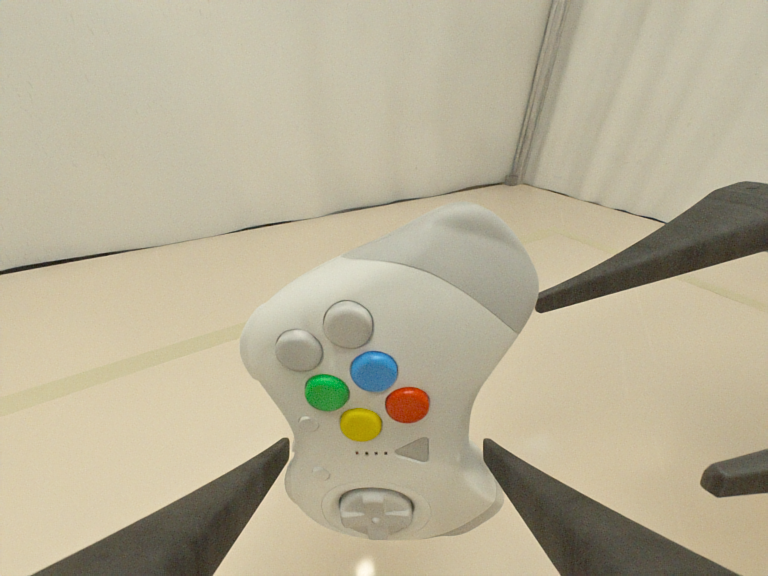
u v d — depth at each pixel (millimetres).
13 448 266
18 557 206
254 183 642
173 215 582
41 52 418
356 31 611
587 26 785
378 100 693
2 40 399
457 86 783
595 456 273
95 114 469
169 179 554
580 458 271
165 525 74
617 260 146
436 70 726
